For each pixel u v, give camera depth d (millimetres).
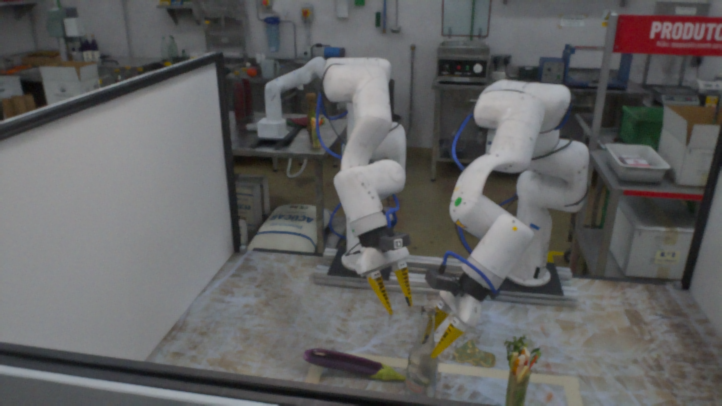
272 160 5395
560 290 1488
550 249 3657
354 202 1072
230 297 1543
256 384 300
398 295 1553
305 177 4947
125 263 1186
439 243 3742
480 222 1027
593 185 4757
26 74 4959
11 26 5474
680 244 2145
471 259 1004
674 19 2243
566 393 1186
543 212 1464
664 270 2196
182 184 1418
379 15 4993
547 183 1408
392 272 1593
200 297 1543
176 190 1388
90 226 1060
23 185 883
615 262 2349
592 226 2902
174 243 1396
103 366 315
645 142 2808
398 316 1458
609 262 2349
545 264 1520
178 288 1432
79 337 1047
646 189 2054
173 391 294
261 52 5401
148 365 313
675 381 1217
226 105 1614
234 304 1511
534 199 1430
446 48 4430
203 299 1534
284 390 298
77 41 3314
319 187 2820
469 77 4483
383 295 1073
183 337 1373
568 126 5126
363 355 1309
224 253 1716
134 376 305
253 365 1275
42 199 928
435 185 4759
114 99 1108
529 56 4955
